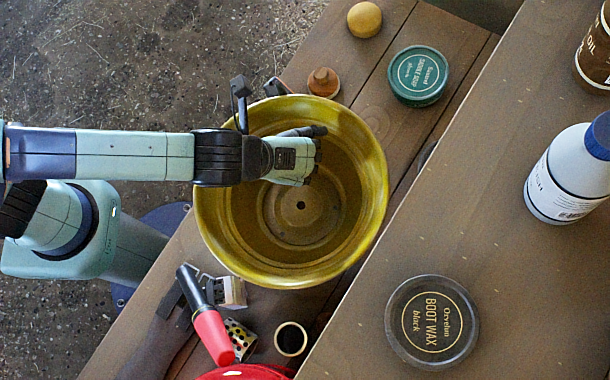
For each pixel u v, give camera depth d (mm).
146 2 2309
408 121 1086
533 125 599
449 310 533
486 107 612
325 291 1026
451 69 1100
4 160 687
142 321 1066
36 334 2008
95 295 2011
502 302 557
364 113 1105
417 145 1071
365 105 1109
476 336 522
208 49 2204
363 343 568
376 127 1093
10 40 2368
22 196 1010
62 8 2369
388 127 1089
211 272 1069
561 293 551
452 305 534
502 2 1157
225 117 2115
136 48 2258
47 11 2377
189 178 778
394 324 538
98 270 1238
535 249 565
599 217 564
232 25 2216
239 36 2198
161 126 2148
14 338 2017
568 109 597
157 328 1045
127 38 2278
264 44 2171
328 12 1176
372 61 1131
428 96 1048
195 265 1078
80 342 1974
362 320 574
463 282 568
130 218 1447
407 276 578
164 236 1656
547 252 563
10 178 696
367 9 1129
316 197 1062
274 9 2205
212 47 2204
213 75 2170
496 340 549
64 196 1120
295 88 1143
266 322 1028
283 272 960
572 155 454
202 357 1030
